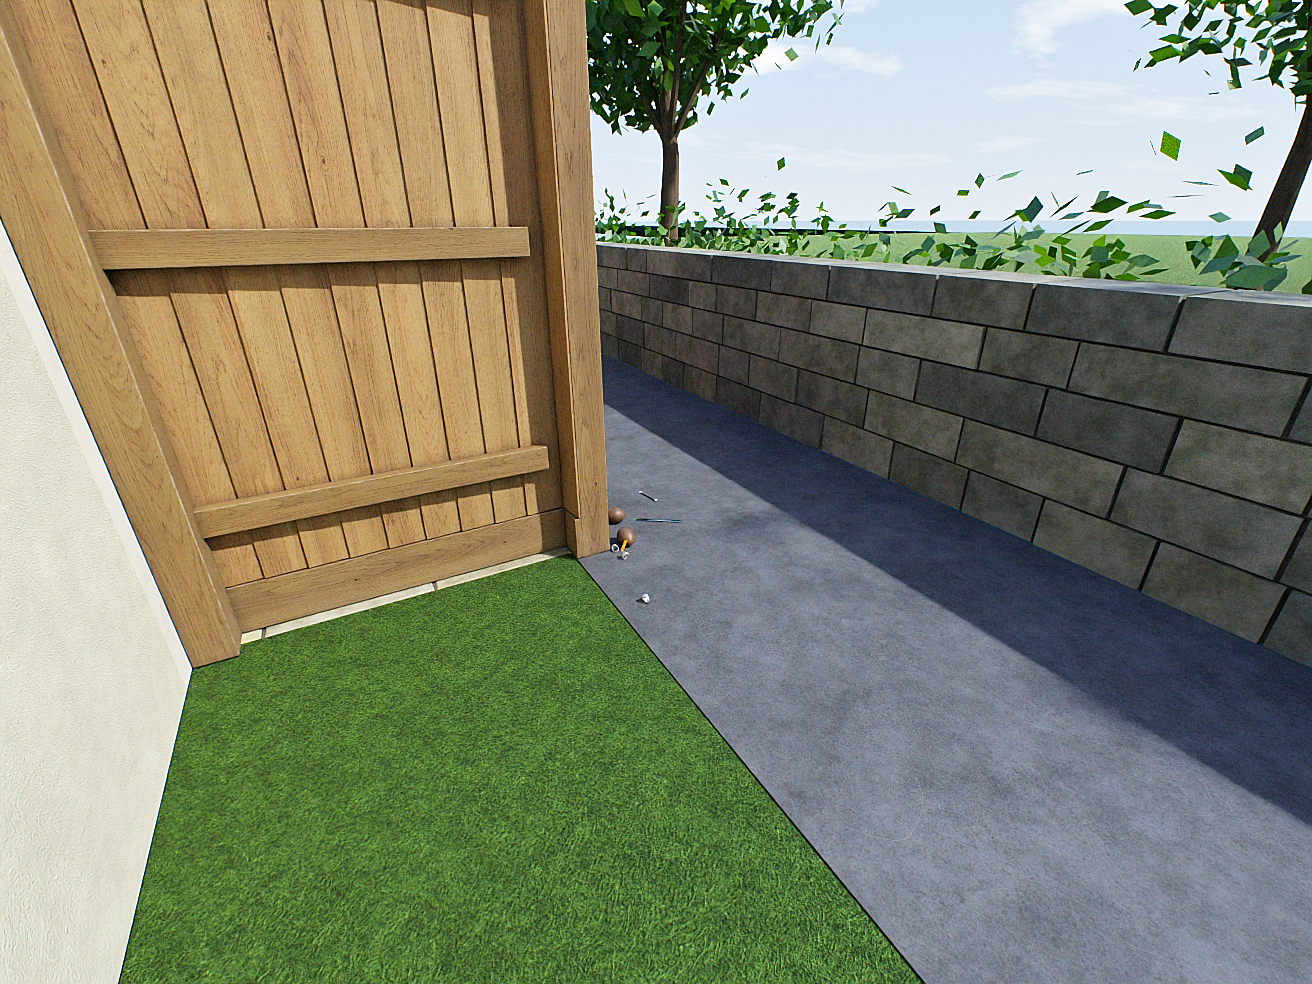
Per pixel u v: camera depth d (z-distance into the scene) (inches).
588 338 66.77
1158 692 55.39
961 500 89.19
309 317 56.11
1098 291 67.60
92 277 44.85
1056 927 37.04
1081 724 51.89
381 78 52.49
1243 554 61.25
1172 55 296.48
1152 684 56.34
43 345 43.56
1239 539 61.28
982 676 57.34
